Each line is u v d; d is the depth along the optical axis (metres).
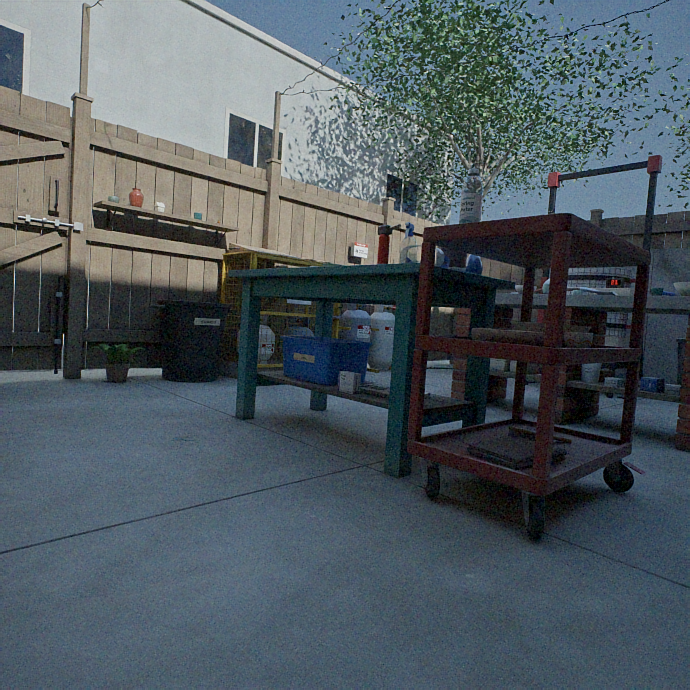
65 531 1.138
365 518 1.326
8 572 0.955
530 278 1.958
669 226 4.779
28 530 1.131
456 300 1.858
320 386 2.151
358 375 2.003
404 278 1.670
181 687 0.698
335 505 1.403
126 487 1.432
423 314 1.490
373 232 5.317
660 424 3.058
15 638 0.774
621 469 1.677
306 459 1.825
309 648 0.797
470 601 0.963
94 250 3.391
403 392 1.667
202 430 2.148
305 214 4.647
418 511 1.400
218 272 4.065
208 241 3.979
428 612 0.917
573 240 1.305
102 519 1.213
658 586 1.070
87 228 3.311
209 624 0.840
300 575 1.016
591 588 1.043
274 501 1.402
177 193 3.765
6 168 2.978
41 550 1.046
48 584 0.925
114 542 1.102
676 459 2.202
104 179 3.396
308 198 4.604
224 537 1.162
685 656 0.841
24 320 3.110
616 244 1.419
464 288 1.890
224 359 4.175
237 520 1.260
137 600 0.894
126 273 3.553
